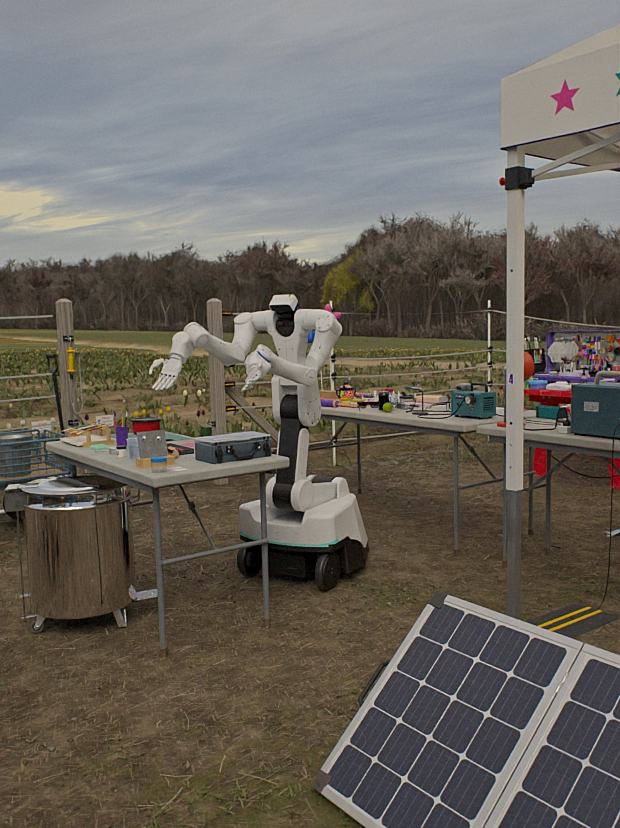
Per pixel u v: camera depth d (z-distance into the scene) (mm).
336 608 3590
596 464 6929
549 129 2448
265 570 3361
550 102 2437
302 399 3854
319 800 2148
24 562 4418
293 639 3249
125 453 3360
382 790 2040
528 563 4182
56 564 3241
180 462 3192
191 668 2996
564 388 5855
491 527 4923
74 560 3240
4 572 4244
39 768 2337
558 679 1973
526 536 4701
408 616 3471
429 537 4719
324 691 2783
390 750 2111
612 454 3416
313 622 3428
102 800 2171
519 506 2725
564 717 1896
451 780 1949
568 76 2380
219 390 6364
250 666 3001
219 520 5266
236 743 2451
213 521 5243
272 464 3208
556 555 4311
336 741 2446
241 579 4032
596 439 3535
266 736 2488
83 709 2694
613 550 4378
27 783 2261
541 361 6526
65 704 2733
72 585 3250
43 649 3208
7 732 2551
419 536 4757
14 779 2283
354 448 7642
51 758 2390
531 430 3853
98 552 3274
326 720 2579
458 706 2087
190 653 3134
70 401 5675
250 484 6432
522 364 2671
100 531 3272
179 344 3430
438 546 4537
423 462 7244
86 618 3540
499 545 4527
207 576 4093
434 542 4621
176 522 5240
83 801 2169
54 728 2570
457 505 4318
